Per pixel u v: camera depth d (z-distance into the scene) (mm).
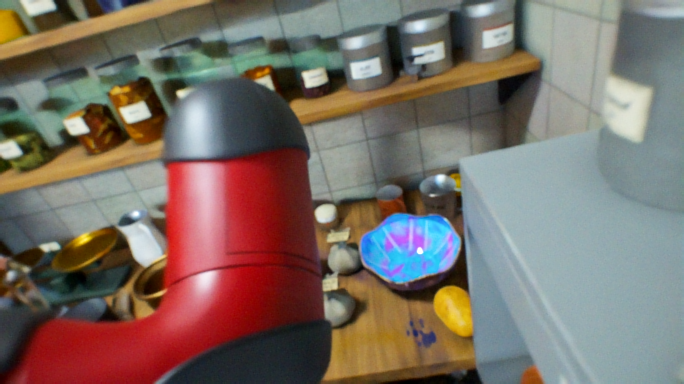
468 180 366
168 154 218
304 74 894
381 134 1133
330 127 1119
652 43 232
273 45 996
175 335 156
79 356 143
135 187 1216
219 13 954
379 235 962
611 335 205
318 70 889
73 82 884
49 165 982
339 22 970
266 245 187
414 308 832
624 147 275
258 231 189
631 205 280
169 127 225
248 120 215
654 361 189
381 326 813
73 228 1298
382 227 966
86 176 1192
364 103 848
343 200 1255
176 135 218
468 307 729
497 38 833
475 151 1168
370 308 860
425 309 823
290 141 226
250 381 160
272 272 182
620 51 259
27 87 1043
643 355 193
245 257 181
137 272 1182
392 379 744
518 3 877
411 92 836
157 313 171
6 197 1228
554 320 221
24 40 768
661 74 234
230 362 156
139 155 906
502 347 533
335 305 814
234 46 851
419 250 954
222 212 192
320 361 185
